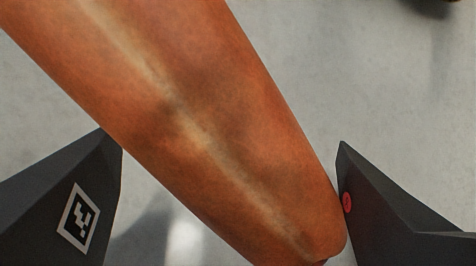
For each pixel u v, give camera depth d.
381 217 0.098
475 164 0.261
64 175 0.076
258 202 0.101
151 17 0.071
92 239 0.090
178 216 0.186
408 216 0.090
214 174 0.092
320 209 0.110
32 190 0.071
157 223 0.182
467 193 0.261
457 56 0.245
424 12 0.231
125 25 0.071
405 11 0.225
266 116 0.090
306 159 0.103
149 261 0.182
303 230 0.110
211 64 0.079
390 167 0.233
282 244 0.112
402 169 0.237
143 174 0.177
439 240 0.075
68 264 0.081
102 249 0.096
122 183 0.174
